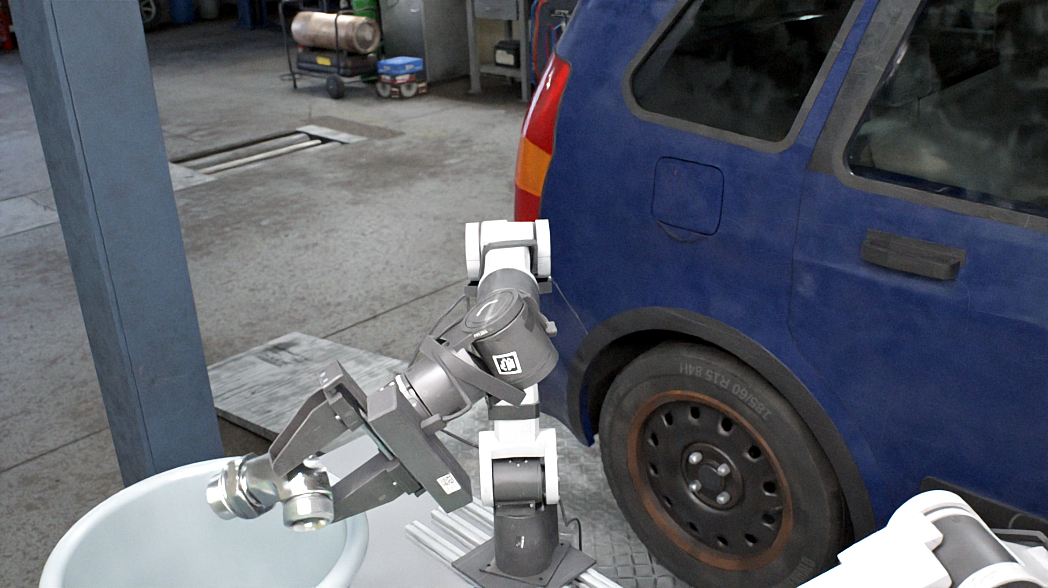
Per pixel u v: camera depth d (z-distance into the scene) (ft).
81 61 5.939
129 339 6.635
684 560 7.024
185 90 27.658
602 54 6.387
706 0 20.037
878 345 5.297
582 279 6.866
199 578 3.342
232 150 21.371
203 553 3.326
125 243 6.441
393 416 2.434
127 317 6.584
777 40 9.417
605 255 6.631
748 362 5.900
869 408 5.455
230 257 15.209
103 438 10.367
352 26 25.115
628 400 6.903
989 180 7.172
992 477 5.051
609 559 7.436
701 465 6.729
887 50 5.061
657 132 6.076
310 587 3.356
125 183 6.337
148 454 6.963
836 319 5.441
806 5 13.046
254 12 39.173
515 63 24.948
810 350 5.618
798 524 6.173
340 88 25.361
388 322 12.768
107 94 6.105
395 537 4.296
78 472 9.780
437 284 13.874
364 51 25.608
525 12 23.638
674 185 6.044
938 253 4.915
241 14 38.855
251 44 34.906
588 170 6.543
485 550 4.054
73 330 12.938
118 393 6.927
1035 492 4.907
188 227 16.619
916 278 5.031
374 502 2.775
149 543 3.197
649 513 7.137
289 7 43.674
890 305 5.174
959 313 4.899
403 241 15.546
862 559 2.028
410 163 19.693
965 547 1.969
